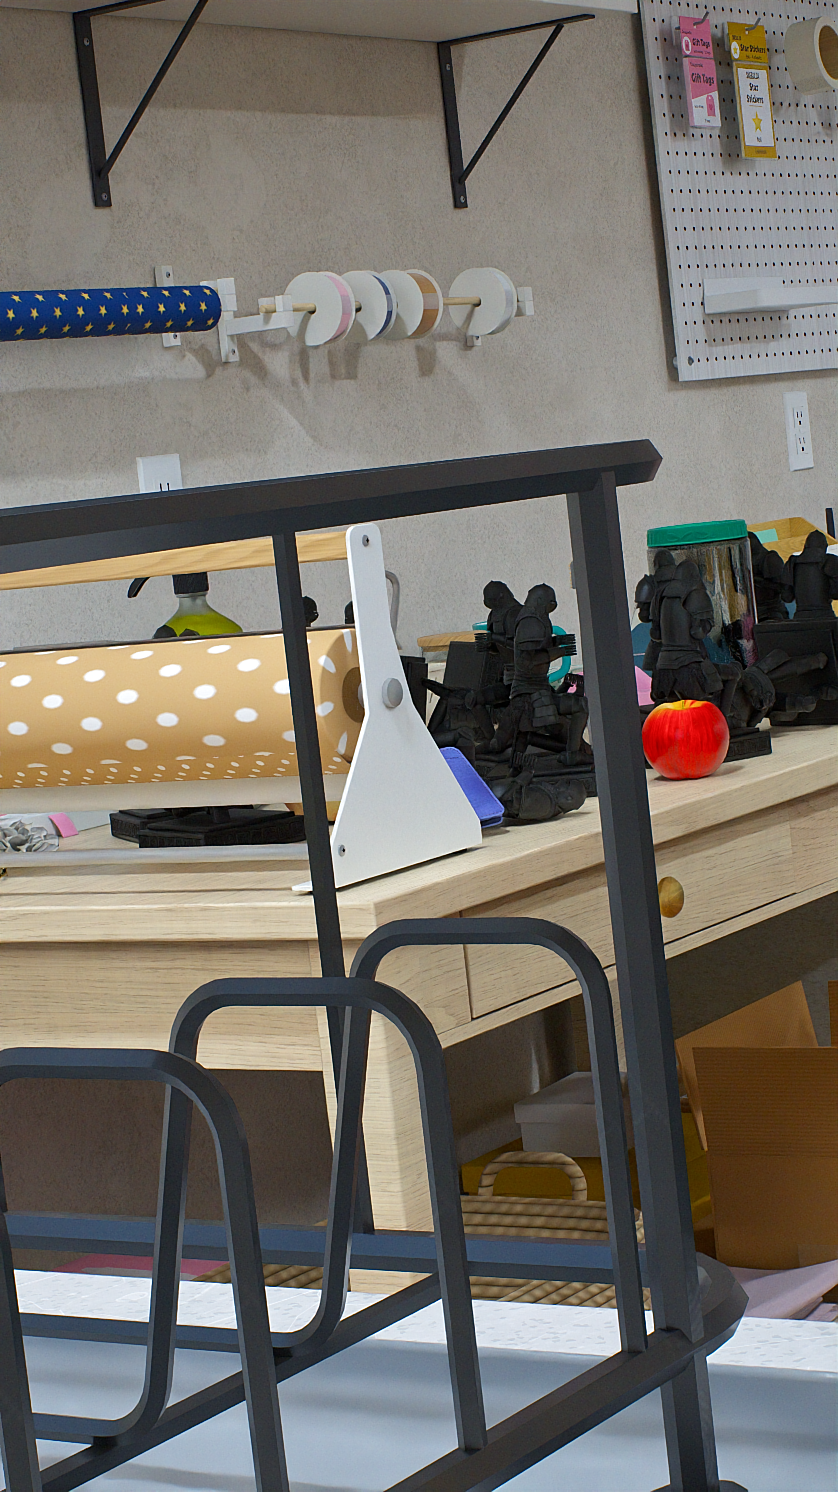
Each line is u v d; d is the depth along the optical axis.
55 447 3.236
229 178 3.501
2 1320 0.267
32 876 2.634
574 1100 3.481
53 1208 3.184
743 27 4.412
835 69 4.555
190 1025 0.339
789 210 4.580
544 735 2.821
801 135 4.622
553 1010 3.993
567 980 2.544
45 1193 3.175
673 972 3.969
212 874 2.516
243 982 0.335
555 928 0.353
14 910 2.451
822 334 4.651
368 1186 0.423
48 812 2.674
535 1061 3.952
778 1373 0.410
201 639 2.503
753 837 2.816
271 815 2.660
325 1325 0.378
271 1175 3.489
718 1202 3.298
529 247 4.022
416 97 3.820
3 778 2.584
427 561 3.797
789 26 4.524
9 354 3.183
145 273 3.370
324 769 2.420
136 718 2.463
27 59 3.224
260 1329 0.296
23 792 2.684
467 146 3.910
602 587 0.354
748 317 4.459
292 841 2.665
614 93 4.218
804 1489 0.400
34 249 3.221
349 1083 0.371
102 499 0.429
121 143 3.283
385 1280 2.344
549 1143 3.488
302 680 0.416
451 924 0.360
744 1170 3.277
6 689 2.540
